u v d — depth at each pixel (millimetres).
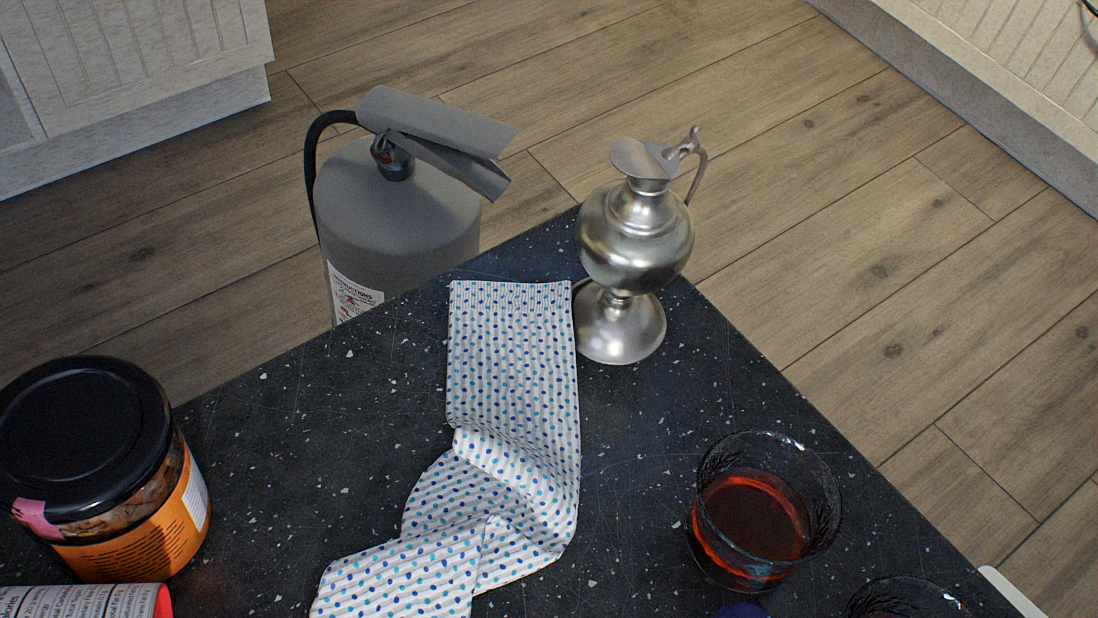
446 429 572
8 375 1561
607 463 570
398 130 987
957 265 1952
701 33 2330
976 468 1662
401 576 496
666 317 642
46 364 443
